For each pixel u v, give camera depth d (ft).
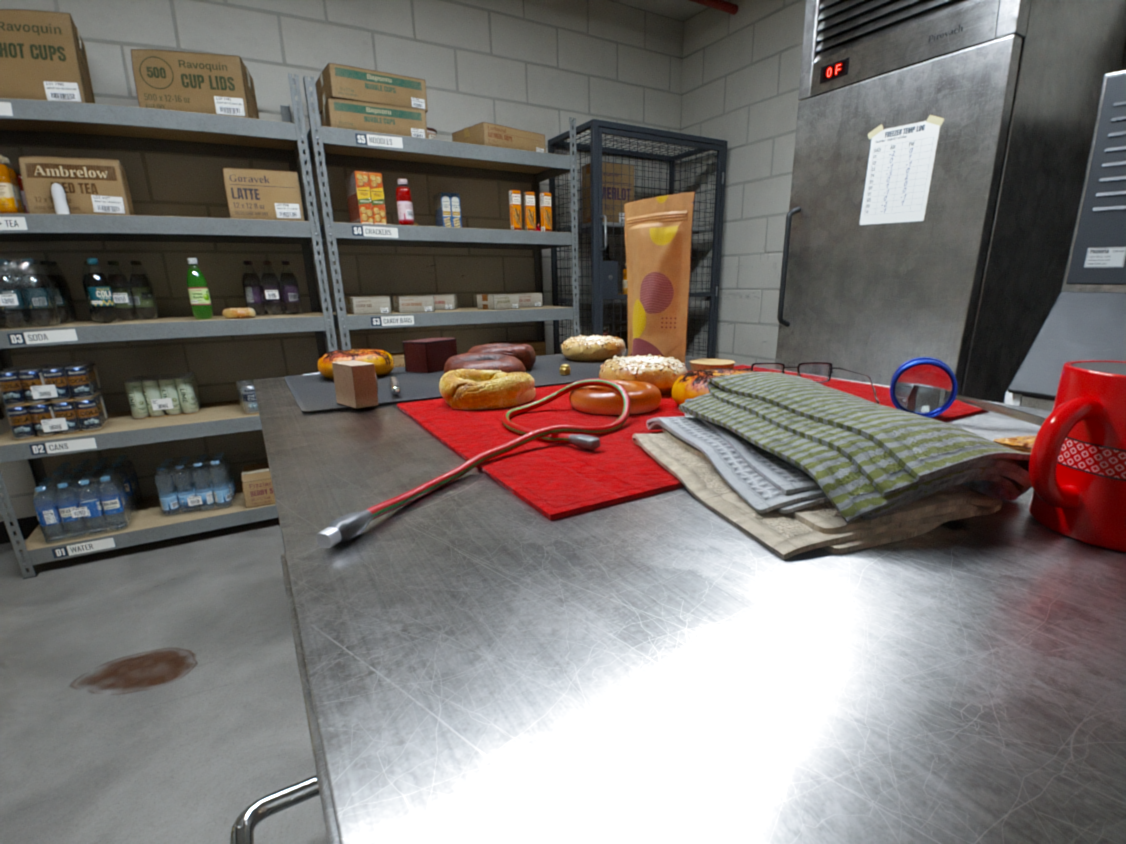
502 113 9.891
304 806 3.813
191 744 4.336
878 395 2.271
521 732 0.599
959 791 0.524
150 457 8.477
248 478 8.044
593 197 9.427
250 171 7.137
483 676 0.685
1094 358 4.599
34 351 7.486
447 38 9.138
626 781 0.539
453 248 10.036
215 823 3.690
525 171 10.172
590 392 1.972
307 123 8.444
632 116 11.208
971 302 5.373
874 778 0.539
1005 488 1.184
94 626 5.863
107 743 4.340
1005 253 5.467
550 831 0.491
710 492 1.223
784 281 6.905
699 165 11.571
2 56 5.722
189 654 5.408
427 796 0.525
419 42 8.947
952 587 0.873
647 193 11.845
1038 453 0.967
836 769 0.550
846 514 1.002
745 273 11.007
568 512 1.151
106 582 6.746
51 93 6.031
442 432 1.768
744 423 1.347
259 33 7.873
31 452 6.578
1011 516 1.132
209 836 3.600
